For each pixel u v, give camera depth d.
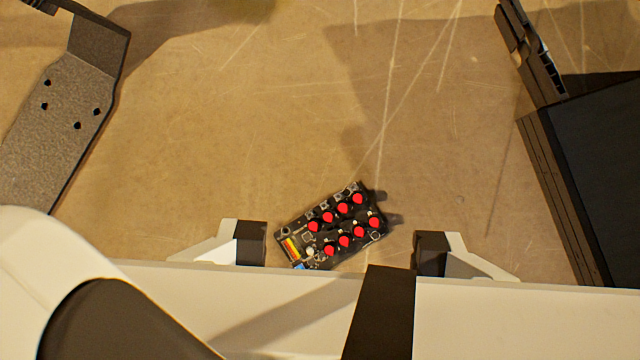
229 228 0.220
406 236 0.650
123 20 0.708
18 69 0.719
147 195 0.689
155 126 0.693
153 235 0.684
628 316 0.167
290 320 0.157
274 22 0.685
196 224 0.679
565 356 0.150
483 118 0.649
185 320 0.155
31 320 0.055
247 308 0.161
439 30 0.662
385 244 0.652
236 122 0.682
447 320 0.161
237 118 0.682
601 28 0.641
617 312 0.168
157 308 0.067
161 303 0.161
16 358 0.051
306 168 0.669
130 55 0.703
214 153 0.683
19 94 0.717
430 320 0.160
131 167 0.693
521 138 0.643
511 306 0.168
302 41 0.680
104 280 0.064
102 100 0.696
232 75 0.687
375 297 0.159
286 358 0.146
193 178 0.683
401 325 0.144
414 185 0.653
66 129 0.699
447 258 0.214
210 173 0.681
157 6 0.704
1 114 0.718
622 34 0.638
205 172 0.682
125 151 0.696
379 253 0.652
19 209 0.064
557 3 0.649
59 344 0.054
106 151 0.698
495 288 0.176
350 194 0.657
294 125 0.674
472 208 0.644
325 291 0.170
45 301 0.058
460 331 0.157
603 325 0.163
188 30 0.697
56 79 0.705
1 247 0.058
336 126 0.668
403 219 0.652
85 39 0.690
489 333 0.157
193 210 0.681
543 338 0.156
